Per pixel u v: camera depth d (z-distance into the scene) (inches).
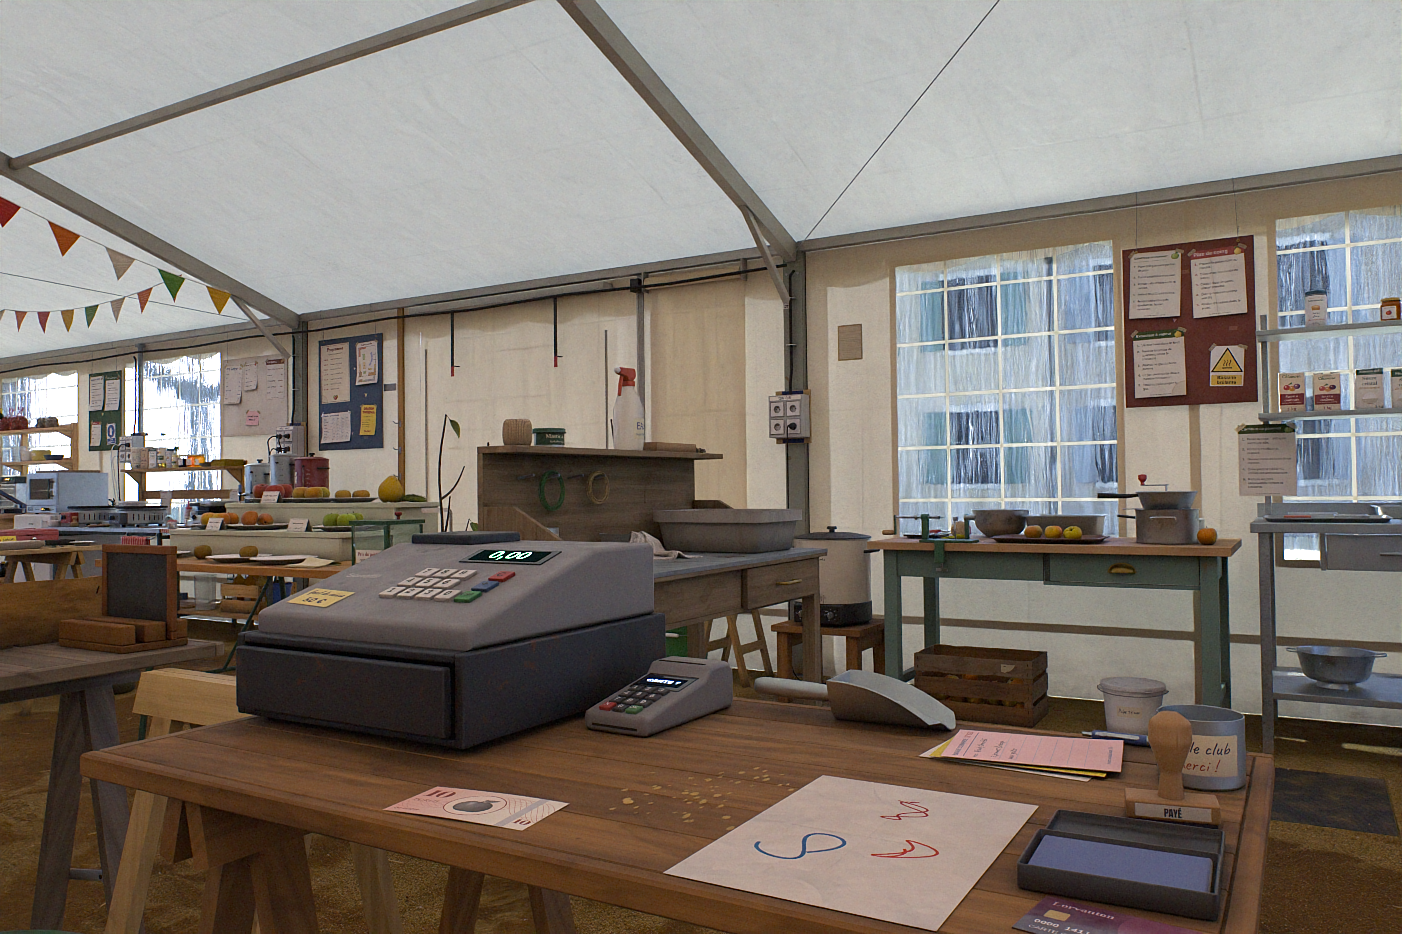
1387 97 150.66
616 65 163.07
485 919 94.51
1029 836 28.19
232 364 313.76
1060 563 160.89
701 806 31.24
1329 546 141.98
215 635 284.72
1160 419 181.47
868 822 29.45
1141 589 182.68
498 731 38.67
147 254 272.66
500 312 259.81
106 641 62.86
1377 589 164.66
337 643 40.59
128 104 204.46
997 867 25.95
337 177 217.42
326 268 263.45
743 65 165.69
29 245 277.39
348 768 35.97
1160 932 21.97
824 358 214.43
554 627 42.17
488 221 226.72
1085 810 30.35
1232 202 175.92
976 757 35.56
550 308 251.55
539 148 196.55
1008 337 194.93
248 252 261.56
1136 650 182.97
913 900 23.87
